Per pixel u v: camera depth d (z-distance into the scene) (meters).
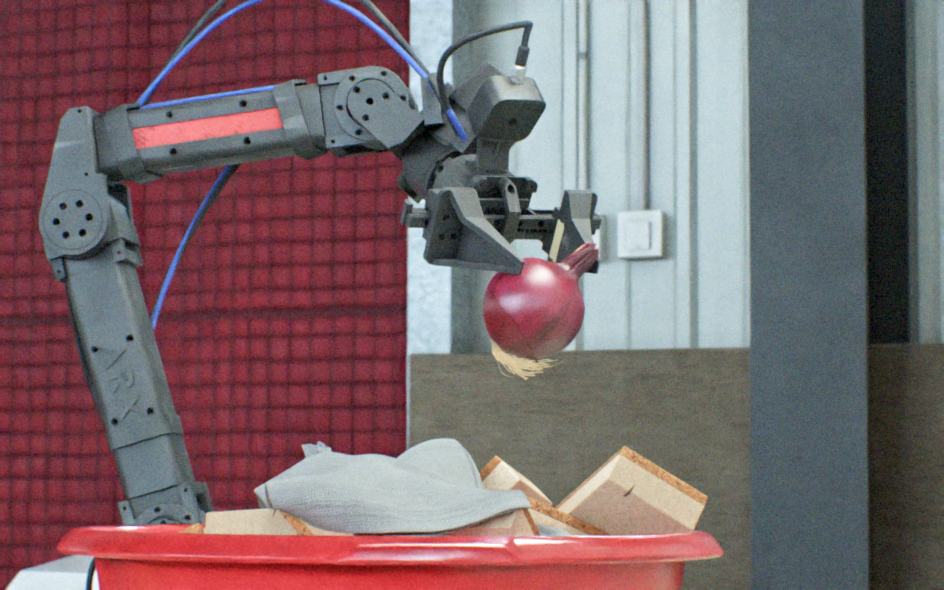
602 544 1.235
